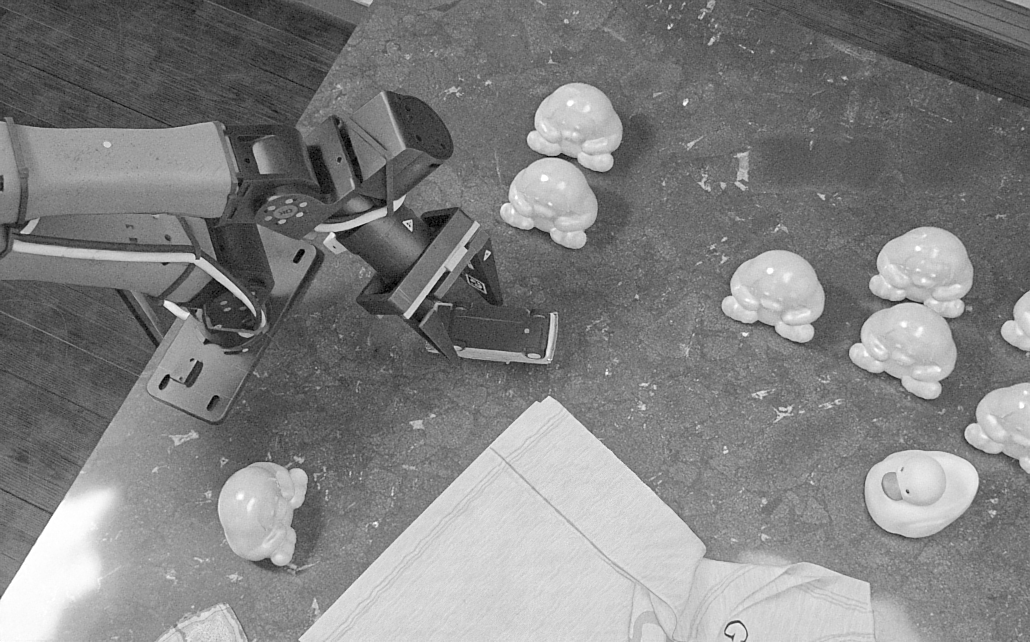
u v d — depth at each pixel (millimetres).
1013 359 1265
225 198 1046
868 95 1374
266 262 1184
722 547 1204
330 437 1251
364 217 1128
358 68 1400
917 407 1249
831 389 1257
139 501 1232
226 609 1189
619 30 1410
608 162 1326
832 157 1349
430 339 1227
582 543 1206
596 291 1300
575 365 1272
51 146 980
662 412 1253
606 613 1182
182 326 1284
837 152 1351
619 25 1413
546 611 1184
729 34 1405
